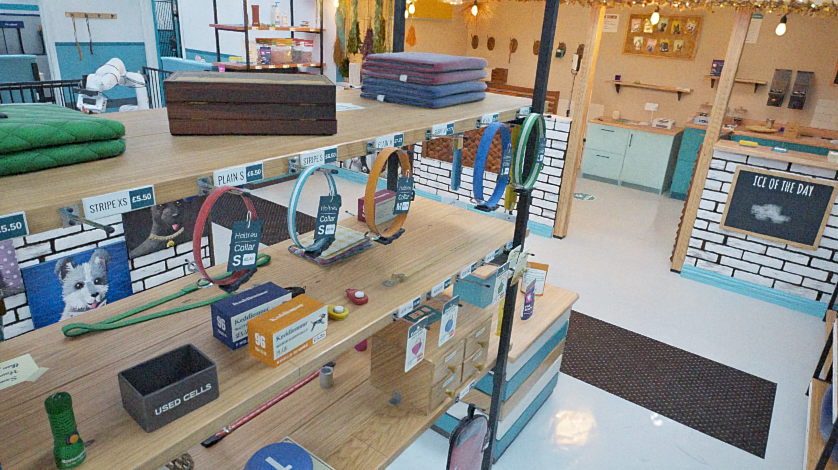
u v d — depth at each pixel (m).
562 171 4.756
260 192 5.712
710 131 4.007
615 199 6.231
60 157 0.621
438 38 7.420
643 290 4.093
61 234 2.786
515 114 1.281
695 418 2.763
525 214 1.430
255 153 0.741
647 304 3.888
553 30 1.268
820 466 2.124
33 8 9.720
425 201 1.719
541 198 4.945
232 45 6.986
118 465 0.679
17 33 9.615
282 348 0.881
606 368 3.123
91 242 2.925
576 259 4.563
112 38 7.822
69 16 7.300
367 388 1.447
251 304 0.936
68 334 0.921
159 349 0.909
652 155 6.393
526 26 7.417
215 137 0.816
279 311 0.920
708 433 2.664
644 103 6.773
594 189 6.564
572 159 4.697
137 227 3.083
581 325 3.555
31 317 2.775
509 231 1.517
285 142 0.812
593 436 2.601
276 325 0.879
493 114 1.190
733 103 6.204
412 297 1.128
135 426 0.742
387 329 1.421
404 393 1.388
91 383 0.819
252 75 0.896
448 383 1.404
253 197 5.542
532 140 1.360
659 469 2.430
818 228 3.730
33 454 0.687
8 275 2.618
